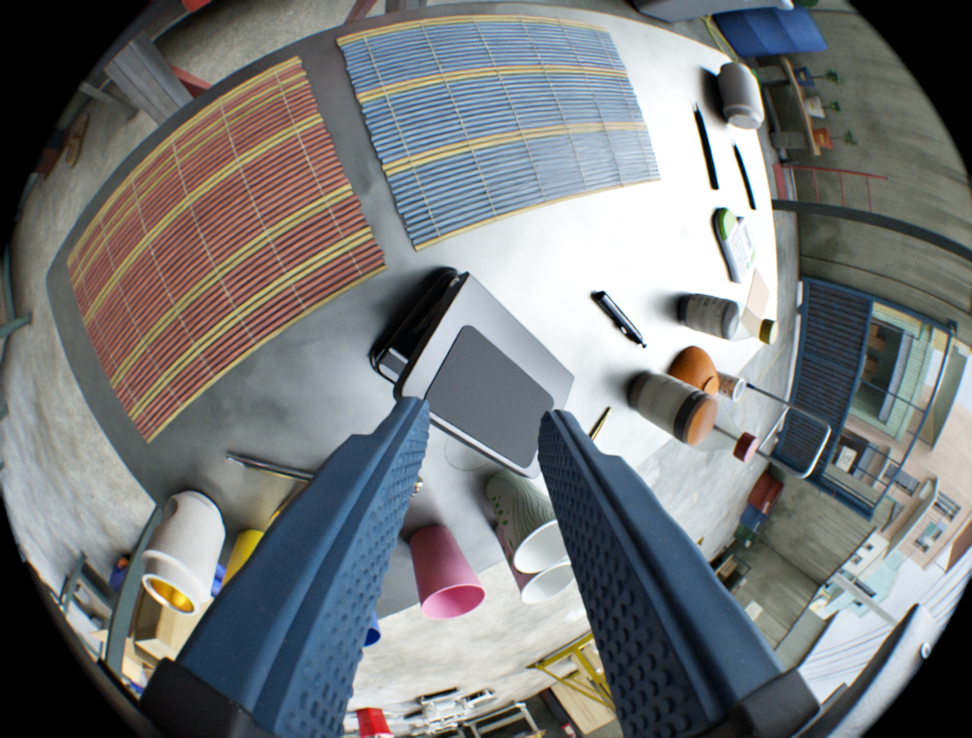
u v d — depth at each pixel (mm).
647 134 296
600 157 283
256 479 252
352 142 197
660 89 277
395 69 178
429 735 2857
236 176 162
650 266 362
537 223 287
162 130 99
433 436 319
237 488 244
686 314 397
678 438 348
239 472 242
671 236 362
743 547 4404
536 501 309
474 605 302
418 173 227
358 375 268
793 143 1287
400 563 361
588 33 214
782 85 1057
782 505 3592
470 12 171
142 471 182
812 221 1806
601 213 310
